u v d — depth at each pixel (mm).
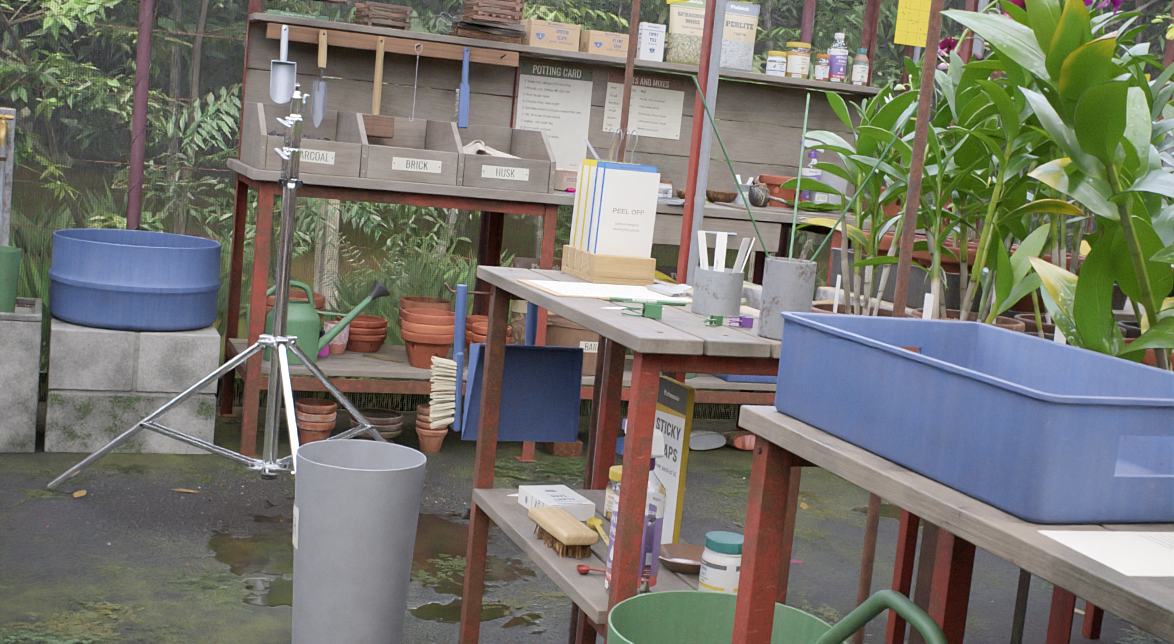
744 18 5235
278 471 3519
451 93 4981
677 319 2144
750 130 5394
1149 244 1474
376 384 4448
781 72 5237
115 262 4155
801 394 1416
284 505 3859
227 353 4808
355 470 2690
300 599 2772
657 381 1971
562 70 5103
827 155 5522
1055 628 1590
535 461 4624
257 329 4293
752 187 4902
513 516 2477
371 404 5185
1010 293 1962
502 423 2759
